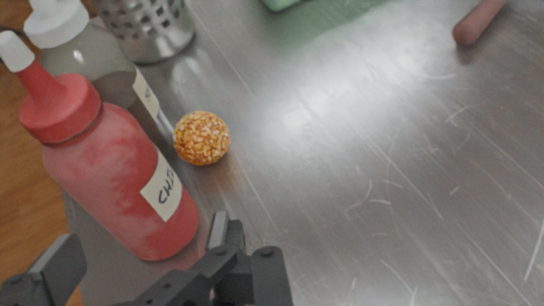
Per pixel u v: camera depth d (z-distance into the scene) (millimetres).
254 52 499
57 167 273
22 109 263
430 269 311
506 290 292
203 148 382
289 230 354
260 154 408
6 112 1843
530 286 290
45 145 267
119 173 282
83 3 2255
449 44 438
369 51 458
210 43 527
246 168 401
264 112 439
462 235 321
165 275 162
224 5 569
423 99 404
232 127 437
